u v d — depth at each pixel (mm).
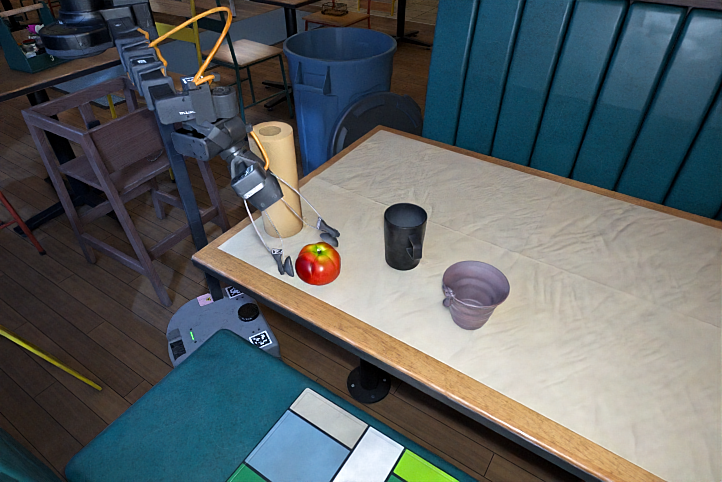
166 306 1817
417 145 1277
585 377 700
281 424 935
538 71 1438
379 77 2114
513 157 1621
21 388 1533
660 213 1027
